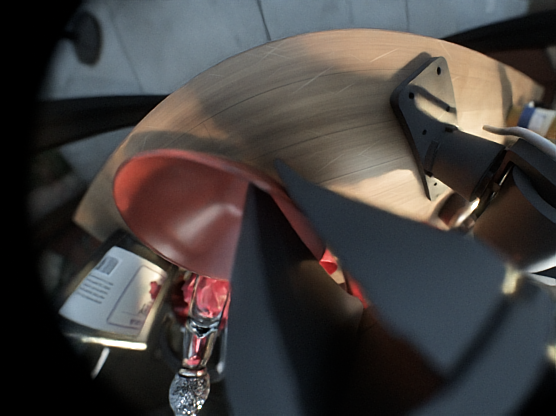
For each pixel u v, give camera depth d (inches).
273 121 3.00
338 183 4.69
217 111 2.43
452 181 3.54
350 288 7.92
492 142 2.34
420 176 5.66
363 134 3.79
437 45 2.31
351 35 2.10
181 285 5.64
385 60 2.57
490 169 2.32
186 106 2.05
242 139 3.03
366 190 5.25
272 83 2.47
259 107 2.71
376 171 4.78
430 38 2.19
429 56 2.53
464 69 2.80
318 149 3.77
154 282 2.00
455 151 3.25
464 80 3.08
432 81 2.71
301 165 3.94
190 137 2.50
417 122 3.47
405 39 2.22
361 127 3.64
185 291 3.49
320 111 3.14
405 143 4.32
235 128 2.82
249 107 2.64
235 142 3.02
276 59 2.16
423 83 2.73
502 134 2.19
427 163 4.39
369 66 2.63
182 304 4.71
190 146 2.63
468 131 4.72
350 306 1.98
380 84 2.97
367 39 2.20
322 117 3.25
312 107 3.04
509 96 3.79
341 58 2.43
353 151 4.07
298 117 3.11
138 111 7.00
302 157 3.80
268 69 2.25
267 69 2.25
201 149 2.79
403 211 7.17
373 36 2.15
